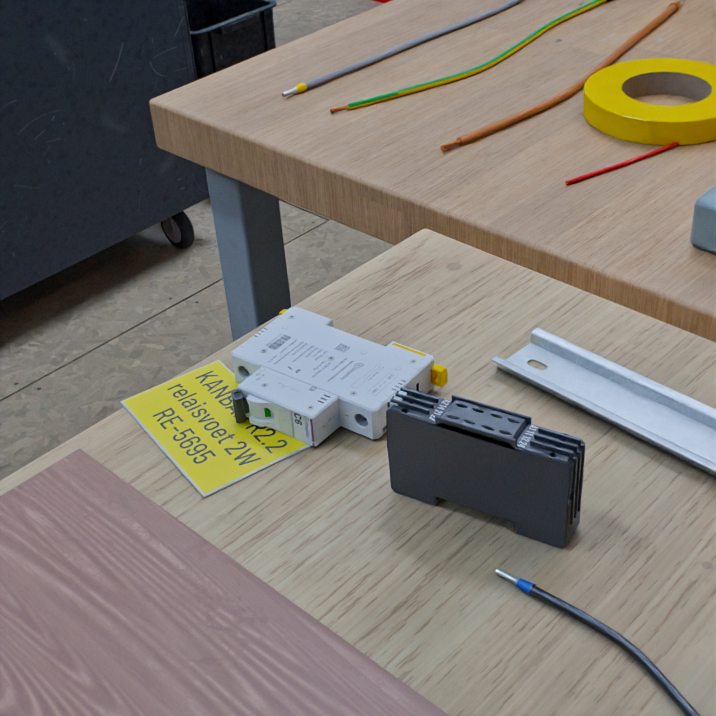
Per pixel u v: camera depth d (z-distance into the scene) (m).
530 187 0.678
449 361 0.538
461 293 0.586
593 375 0.520
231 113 0.799
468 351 0.543
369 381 0.498
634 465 0.469
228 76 0.858
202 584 0.428
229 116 0.795
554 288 0.584
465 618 0.407
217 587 0.426
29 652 0.406
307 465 0.482
